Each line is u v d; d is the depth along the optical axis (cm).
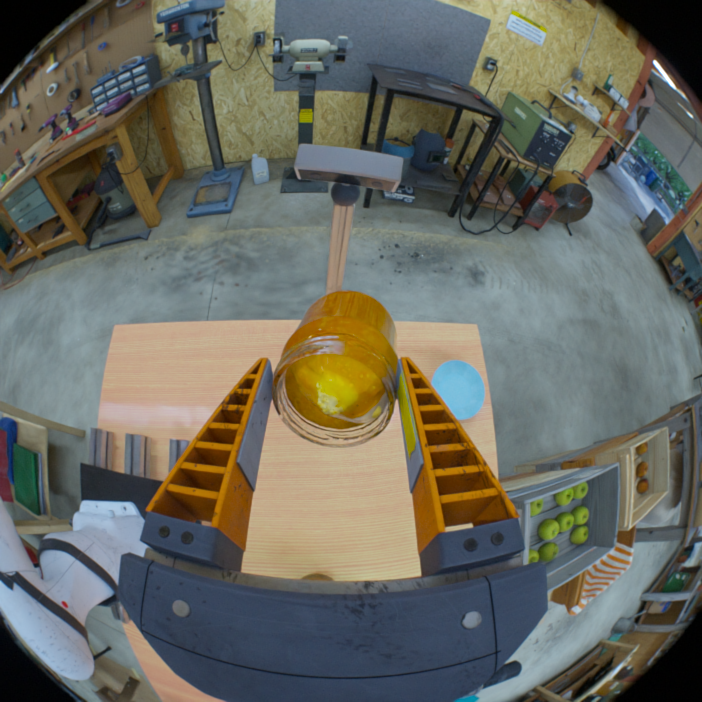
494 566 7.1
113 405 48.0
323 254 158.5
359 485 48.7
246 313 141.7
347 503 47.4
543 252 184.6
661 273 238.0
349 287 152.3
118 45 45.7
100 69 56.7
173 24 40.1
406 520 47.0
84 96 70.5
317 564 42.7
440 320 150.9
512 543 6.8
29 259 142.5
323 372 13.5
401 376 14.1
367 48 103.7
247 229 161.1
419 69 117.0
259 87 126.9
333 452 50.4
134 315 135.3
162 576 5.6
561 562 55.6
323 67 98.2
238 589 5.8
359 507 47.3
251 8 62.8
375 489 48.6
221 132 156.4
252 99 135.3
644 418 144.8
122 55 57.2
